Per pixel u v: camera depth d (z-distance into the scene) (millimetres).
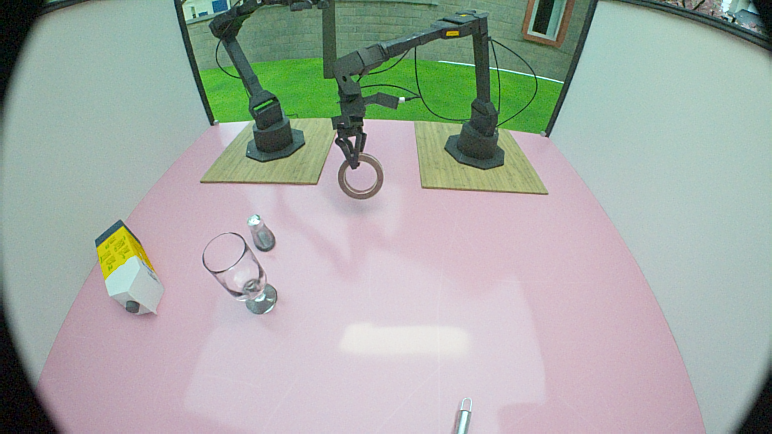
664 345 356
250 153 742
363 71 497
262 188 653
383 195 657
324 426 293
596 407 298
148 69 538
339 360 370
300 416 299
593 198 708
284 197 633
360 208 620
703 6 2285
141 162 579
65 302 299
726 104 255
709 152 314
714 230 305
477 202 658
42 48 186
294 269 486
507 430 292
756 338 167
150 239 494
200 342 353
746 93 204
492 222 609
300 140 803
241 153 757
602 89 643
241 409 290
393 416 312
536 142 938
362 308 440
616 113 597
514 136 954
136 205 569
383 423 304
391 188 678
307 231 559
